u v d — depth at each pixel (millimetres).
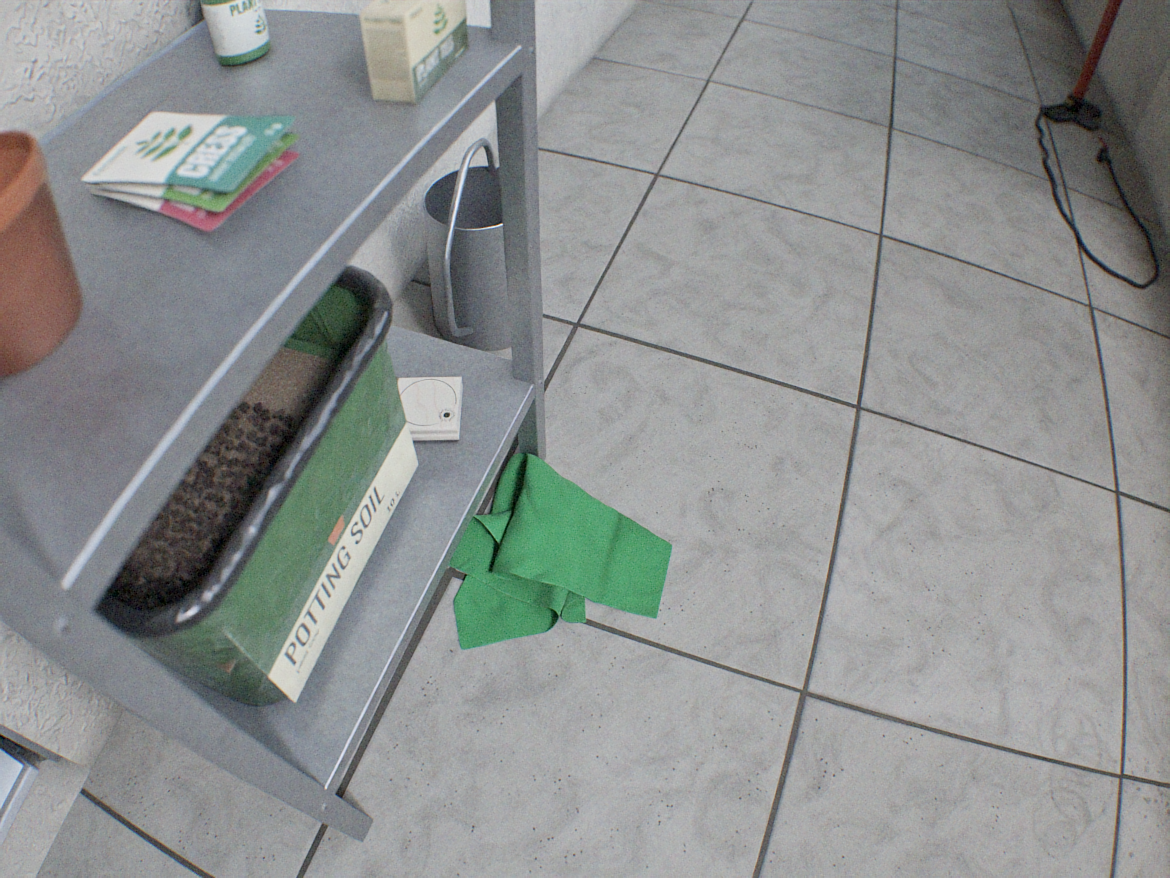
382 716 714
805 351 1024
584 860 635
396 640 598
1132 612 780
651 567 818
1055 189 1316
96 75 460
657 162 1294
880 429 944
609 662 756
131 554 493
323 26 506
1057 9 2115
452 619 781
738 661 757
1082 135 1507
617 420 944
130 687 279
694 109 1424
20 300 268
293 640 518
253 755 398
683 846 643
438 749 696
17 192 243
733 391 977
